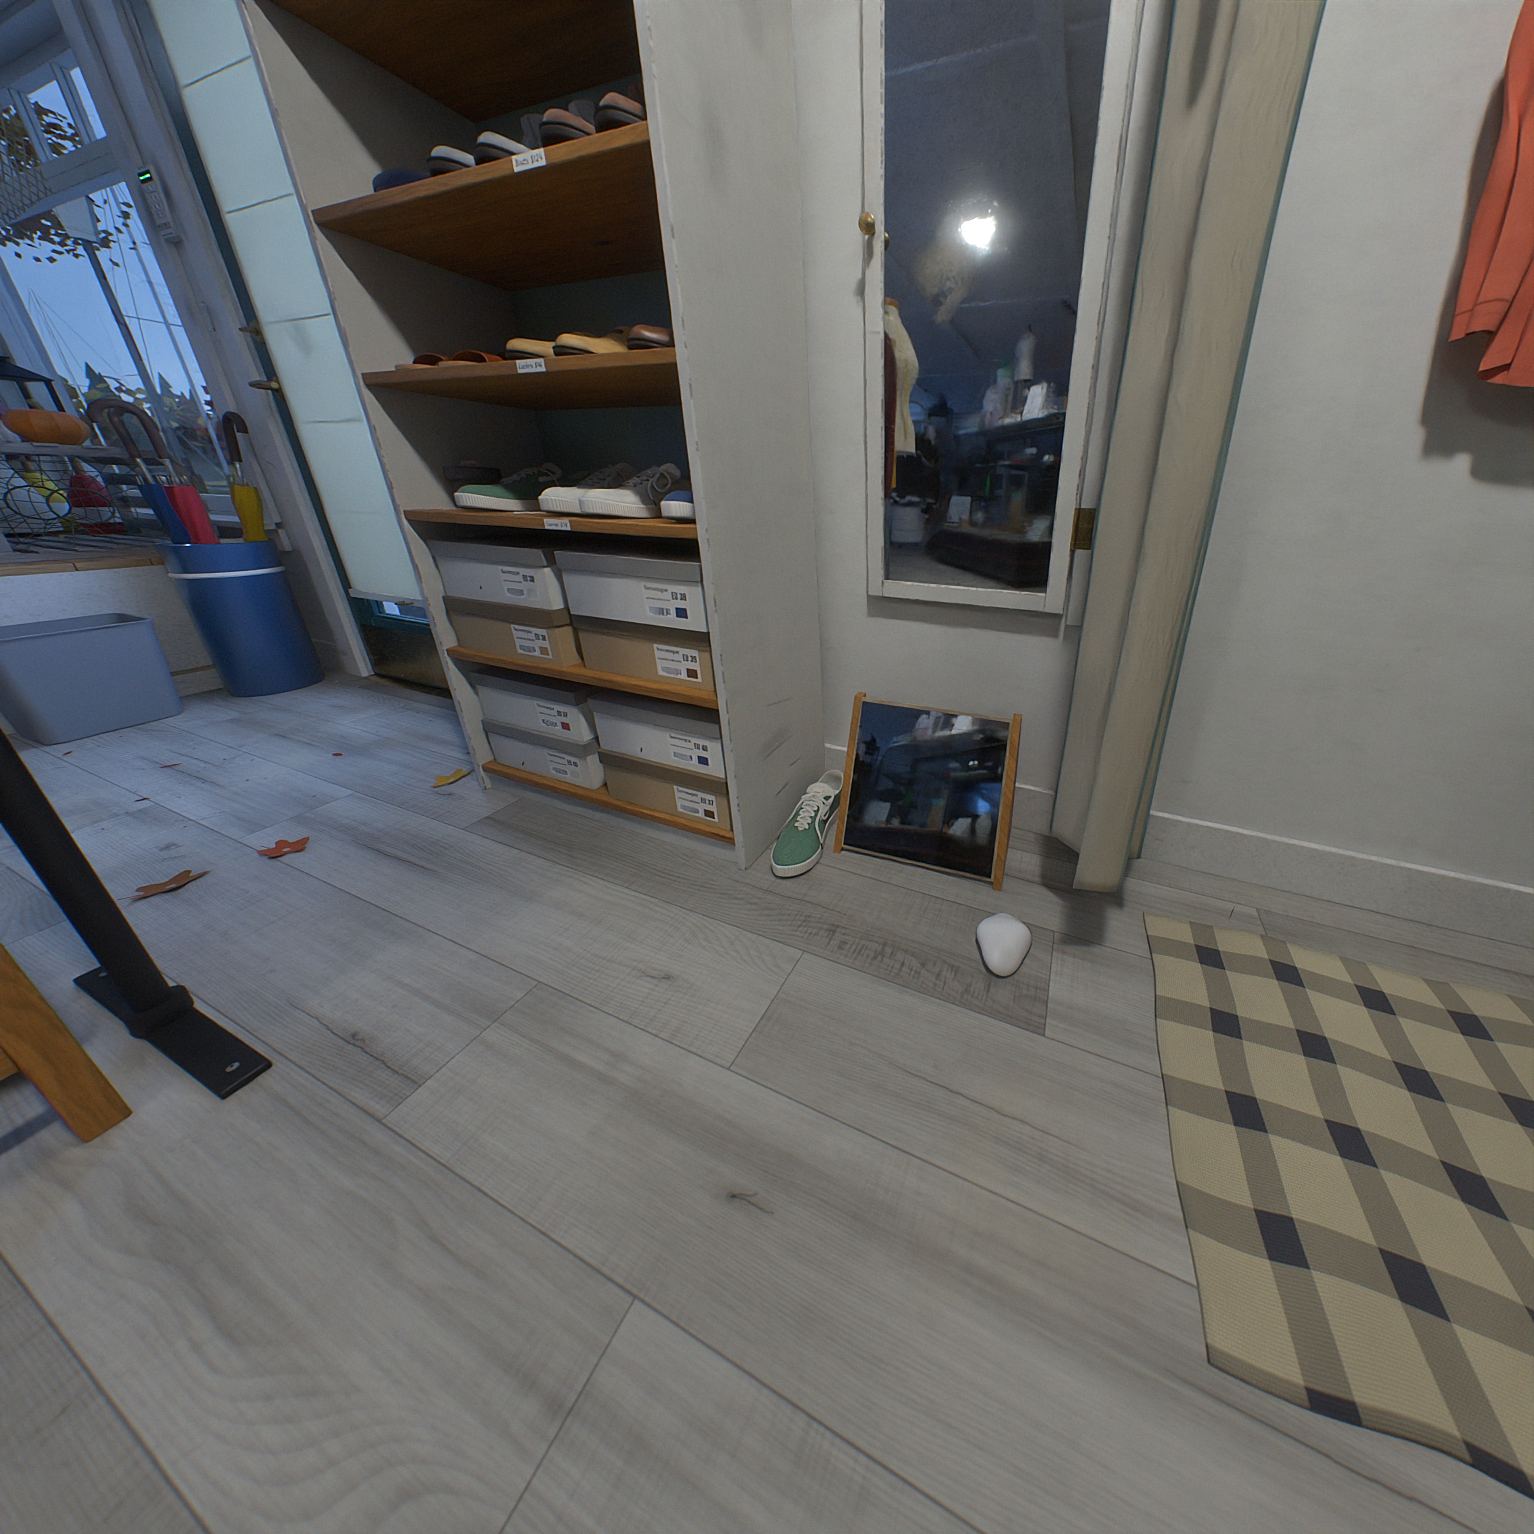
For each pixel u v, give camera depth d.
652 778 0.975
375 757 1.291
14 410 1.421
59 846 0.561
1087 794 0.755
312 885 0.882
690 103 0.615
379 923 0.811
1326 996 0.726
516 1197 0.505
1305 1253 0.477
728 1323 0.432
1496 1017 0.701
